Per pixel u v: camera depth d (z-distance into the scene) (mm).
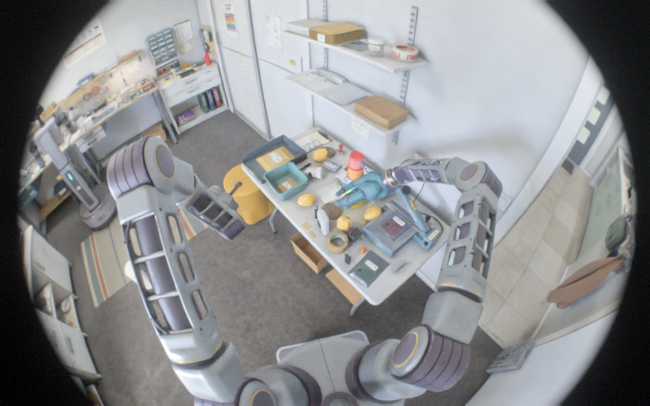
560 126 647
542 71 601
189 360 344
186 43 2671
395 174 1112
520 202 970
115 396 1284
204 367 352
